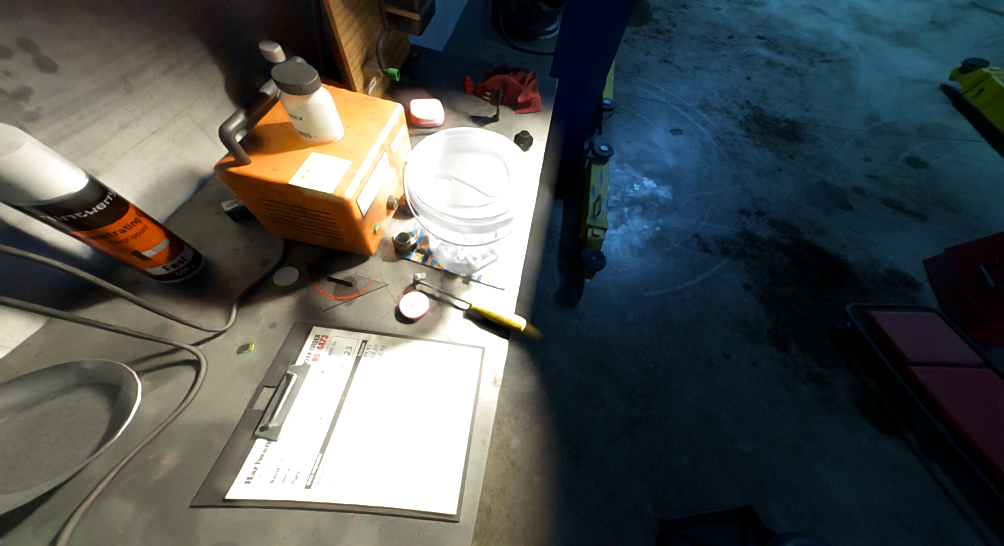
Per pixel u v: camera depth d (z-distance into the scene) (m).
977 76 2.856
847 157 2.504
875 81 3.060
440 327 0.582
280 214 0.559
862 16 3.677
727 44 3.248
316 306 0.578
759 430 1.451
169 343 0.489
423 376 0.533
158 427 0.469
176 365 0.513
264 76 0.777
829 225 2.136
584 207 1.859
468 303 0.596
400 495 0.454
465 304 0.611
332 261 0.626
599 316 1.634
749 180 2.292
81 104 0.521
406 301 0.586
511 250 0.682
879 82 3.054
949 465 1.489
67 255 0.538
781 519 1.304
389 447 0.479
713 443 1.400
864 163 2.481
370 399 0.508
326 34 0.948
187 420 0.481
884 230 2.153
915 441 1.518
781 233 2.064
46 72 0.492
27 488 0.431
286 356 0.529
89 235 0.468
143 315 0.545
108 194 0.463
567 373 1.469
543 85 1.014
